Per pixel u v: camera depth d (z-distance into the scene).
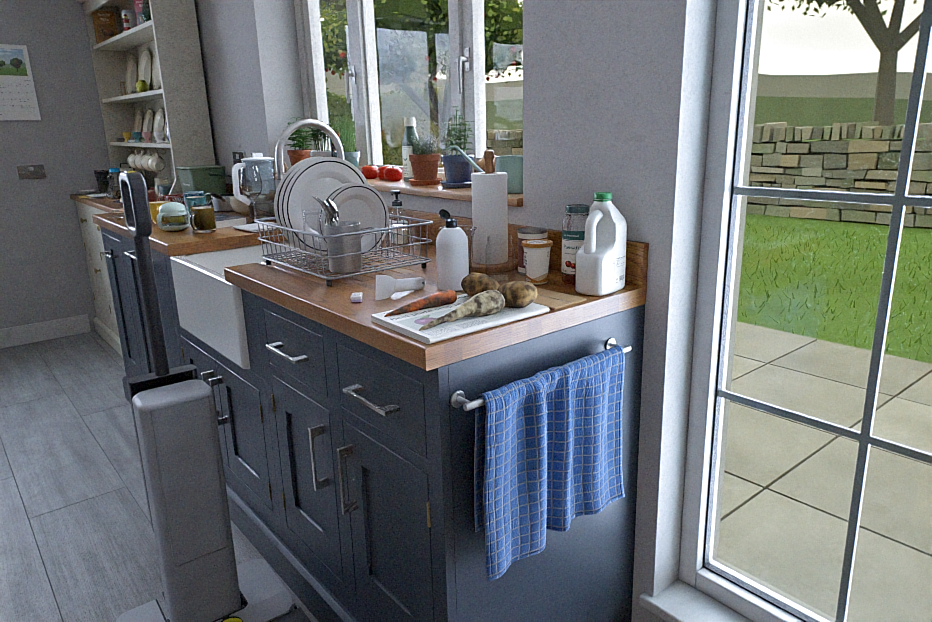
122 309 3.094
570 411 1.299
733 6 1.341
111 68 4.170
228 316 1.892
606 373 1.368
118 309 3.126
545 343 1.316
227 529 1.609
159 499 1.499
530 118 1.681
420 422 1.226
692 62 1.352
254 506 2.089
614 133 1.491
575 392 1.338
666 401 1.533
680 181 1.404
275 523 1.963
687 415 1.606
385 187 2.218
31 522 2.270
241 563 2.022
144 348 2.862
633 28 1.405
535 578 1.437
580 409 1.354
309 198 1.801
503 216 1.680
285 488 1.843
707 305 1.510
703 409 1.570
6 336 4.112
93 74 4.159
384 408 1.266
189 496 1.529
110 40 3.763
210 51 3.224
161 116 3.861
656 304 1.490
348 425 1.462
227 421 2.142
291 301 1.514
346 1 2.575
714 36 1.384
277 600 1.690
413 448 1.263
